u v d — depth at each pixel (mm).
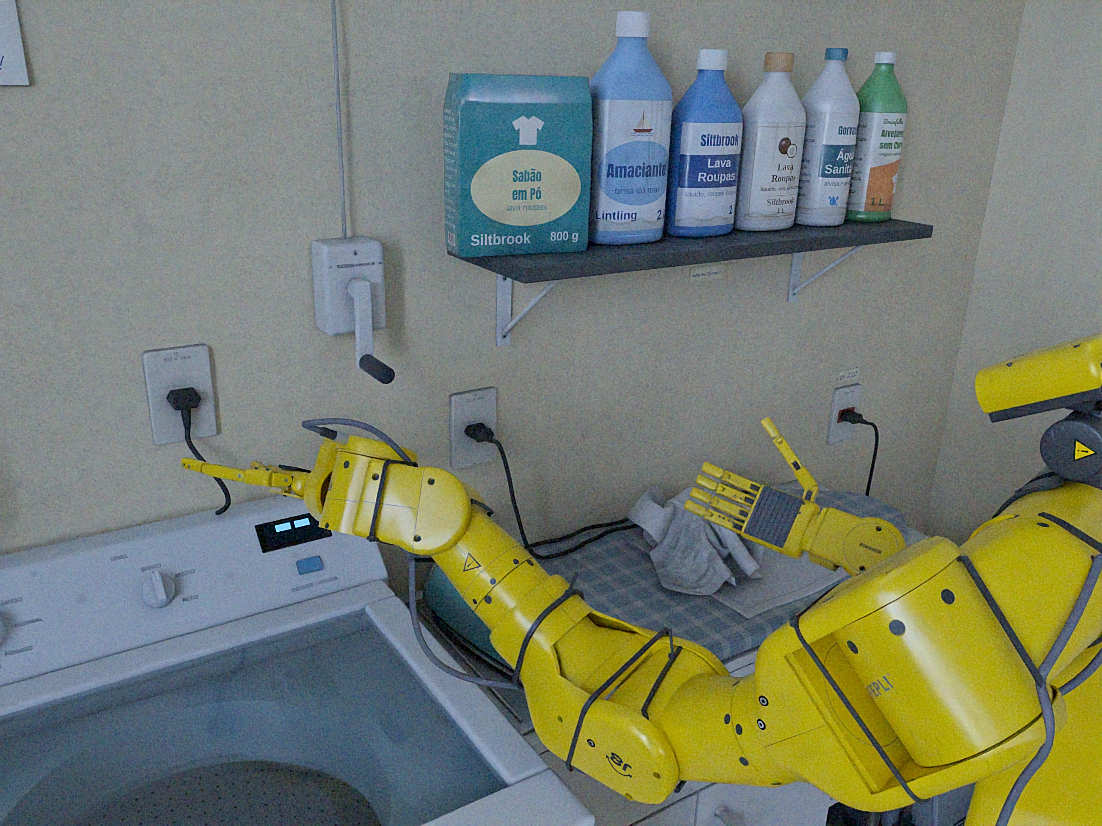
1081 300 1774
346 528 886
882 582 604
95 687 968
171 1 985
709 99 1263
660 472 1618
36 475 1058
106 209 1013
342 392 1236
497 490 1432
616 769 779
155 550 1088
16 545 1070
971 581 616
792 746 662
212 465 1003
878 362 1865
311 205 1135
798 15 1468
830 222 1445
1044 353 707
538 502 1486
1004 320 1911
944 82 1711
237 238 1099
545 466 1470
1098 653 664
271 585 1122
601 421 1506
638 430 1558
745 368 1655
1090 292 1757
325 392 1223
